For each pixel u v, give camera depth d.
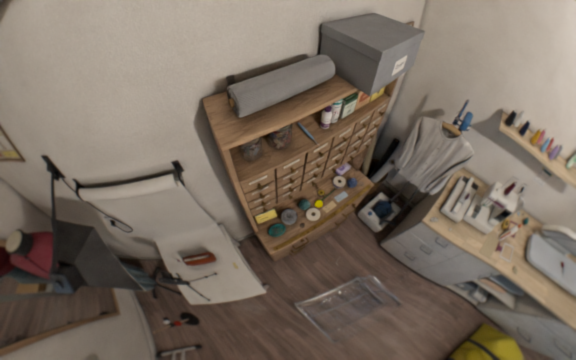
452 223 0.617
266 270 0.979
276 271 0.975
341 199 0.998
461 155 0.743
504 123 0.664
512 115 0.612
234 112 0.509
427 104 1.304
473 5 0.898
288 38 0.657
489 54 0.848
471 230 0.464
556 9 0.307
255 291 0.493
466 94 1.016
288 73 0.538
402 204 1.505
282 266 1.028
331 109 0.688
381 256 1.004
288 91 0.521
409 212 1.394
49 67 0.265
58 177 0.257
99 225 0.425
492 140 0.807
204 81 0.549
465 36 0.985
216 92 0.585
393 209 1.345
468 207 0.636
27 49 0.195
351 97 0.747
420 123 0.995
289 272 0.967
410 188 1.476
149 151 0.520
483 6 0.838
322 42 0.712
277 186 0.647
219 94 0.573
